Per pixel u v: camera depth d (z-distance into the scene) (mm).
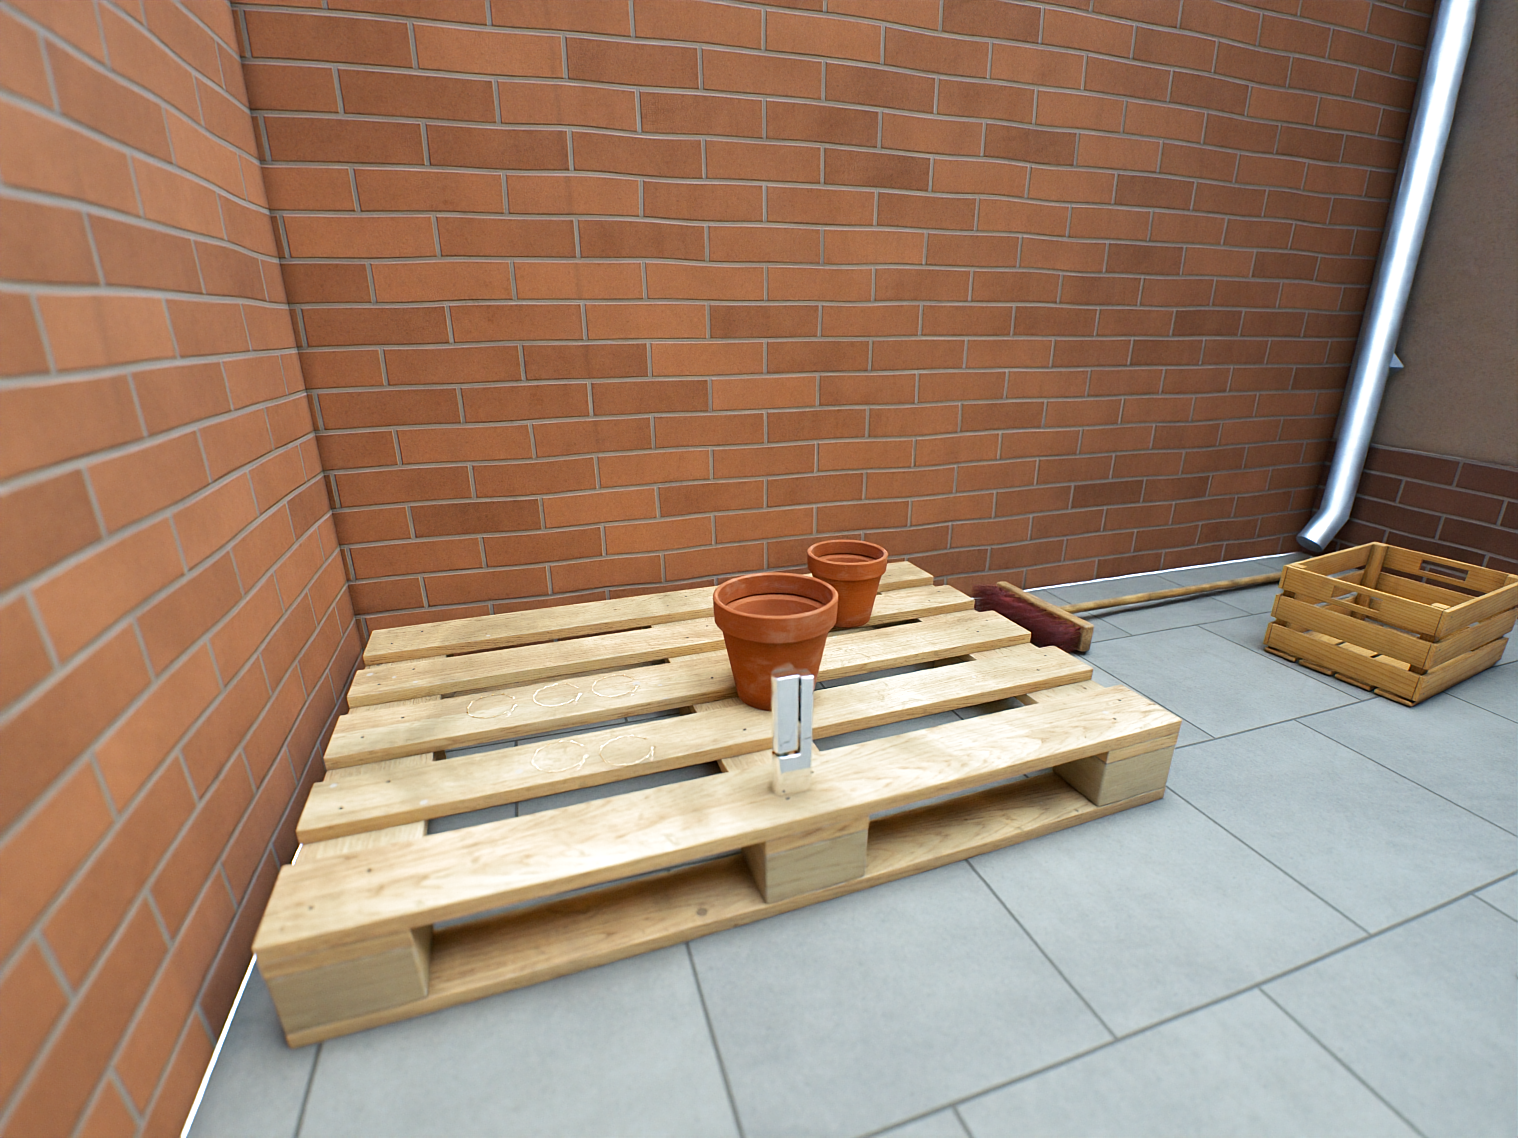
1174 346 1828
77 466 599
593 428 1444
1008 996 768
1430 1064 677
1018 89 1479
